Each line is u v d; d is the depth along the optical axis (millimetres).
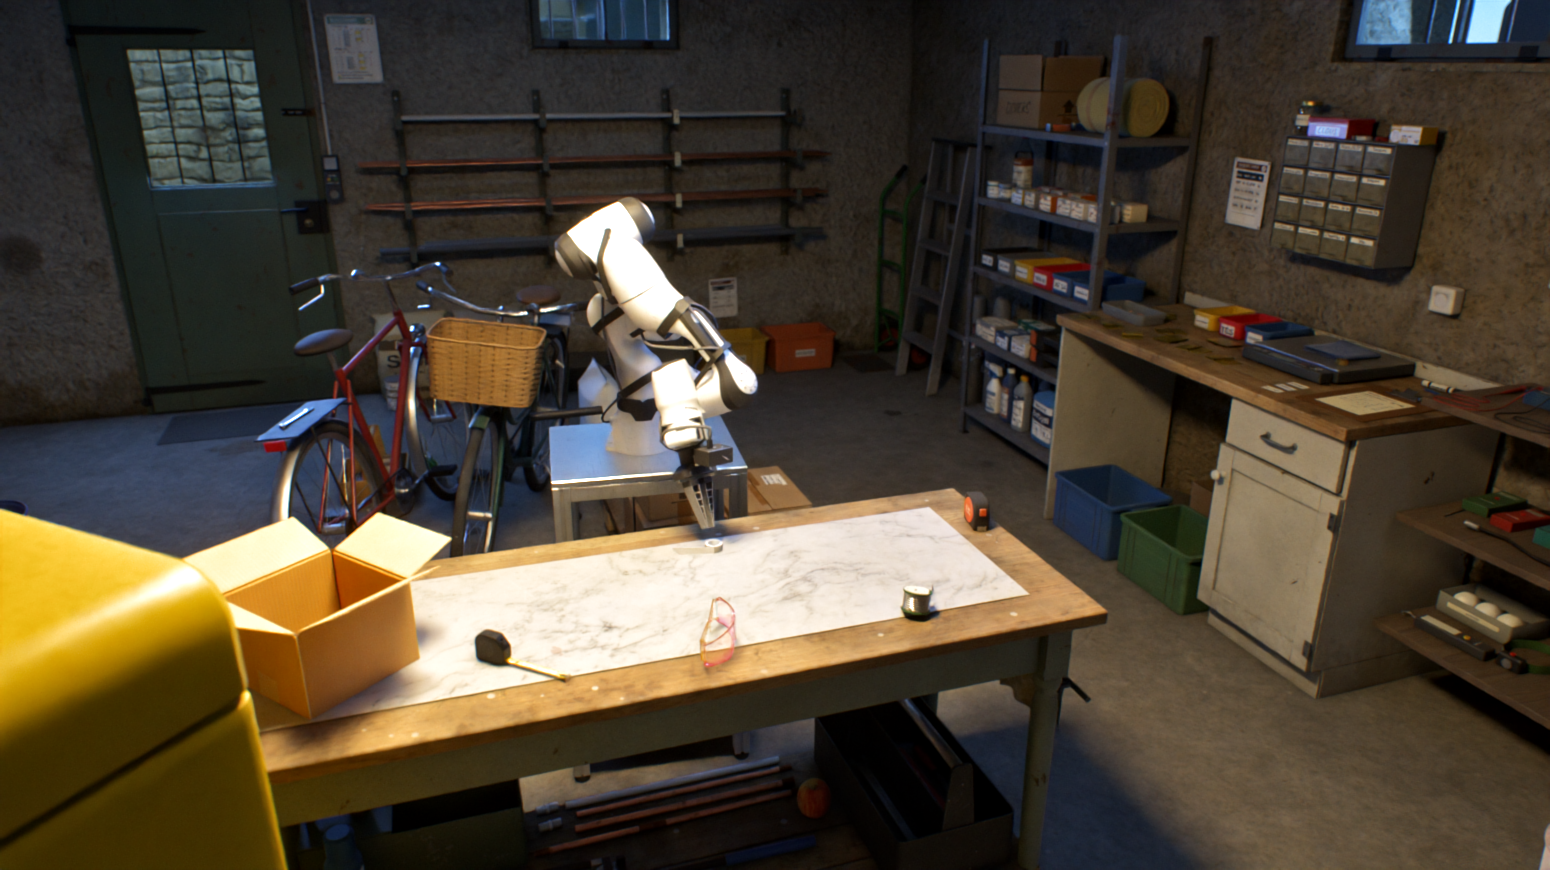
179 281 5185
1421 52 3059
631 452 2521
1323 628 2910
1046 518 4166
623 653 1748
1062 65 4271
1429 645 2775
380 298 5558
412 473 4612
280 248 5287
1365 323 3308
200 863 970
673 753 2758
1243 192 3730
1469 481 2912
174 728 928
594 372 4553
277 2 4945
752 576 2010
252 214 5196
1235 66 3714
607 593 1944
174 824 940
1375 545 2869
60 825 846
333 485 4479
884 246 6428
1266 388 3014
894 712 2499
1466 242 2955
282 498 2939
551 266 5769
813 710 1824
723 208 6020
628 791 2326
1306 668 2944
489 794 2235
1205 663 3178
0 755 797
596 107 5602
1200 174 3944
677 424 2089
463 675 1684
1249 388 3015
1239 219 3762
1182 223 4017
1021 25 4969
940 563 2064
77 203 4967
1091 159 4573
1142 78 3882
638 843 2190
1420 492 2860
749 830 2228
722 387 2105
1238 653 3232
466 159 5404
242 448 4897
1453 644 2767
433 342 3090
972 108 5510
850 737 2467
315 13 5039
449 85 5334
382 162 5257
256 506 4267
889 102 6138
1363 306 3306
